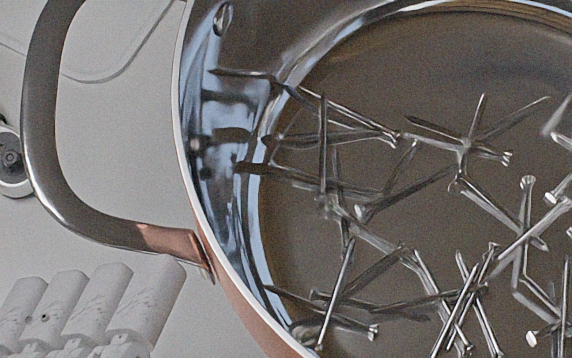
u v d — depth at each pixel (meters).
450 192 0.453
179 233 0.338
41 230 0.449
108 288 0.315
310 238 0.445
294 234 0.445
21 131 0.331
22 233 0.448
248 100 0.443
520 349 0.427
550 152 0.461
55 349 0.318
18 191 0.445
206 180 0.396
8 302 0.341
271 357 0.350
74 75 0.475
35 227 0.449
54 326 0.320
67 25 0.349
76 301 0.328
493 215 0.449
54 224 0.450
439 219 0.448
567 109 0.469
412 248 0.439
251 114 0.449
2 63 0.481
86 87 0.476
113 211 0.452
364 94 0.472
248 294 0.311
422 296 0.427
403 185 0.454
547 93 0.473
